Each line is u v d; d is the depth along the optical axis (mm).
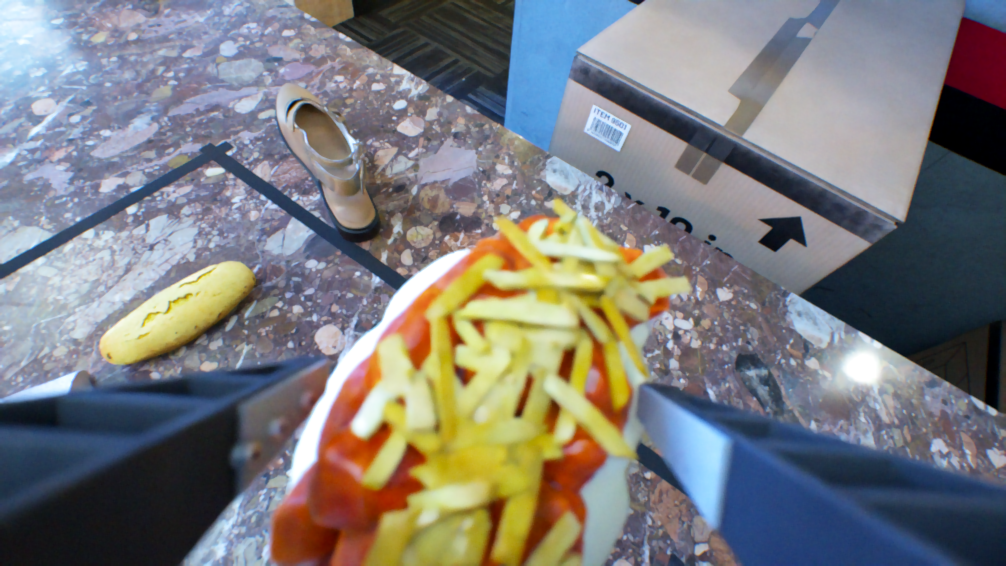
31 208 443
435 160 546
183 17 646
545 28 1441
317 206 486
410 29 2269
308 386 84
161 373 372
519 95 1732
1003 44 832
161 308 379
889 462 61
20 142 487
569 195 539
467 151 561
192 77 577
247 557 311
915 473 59
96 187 466
